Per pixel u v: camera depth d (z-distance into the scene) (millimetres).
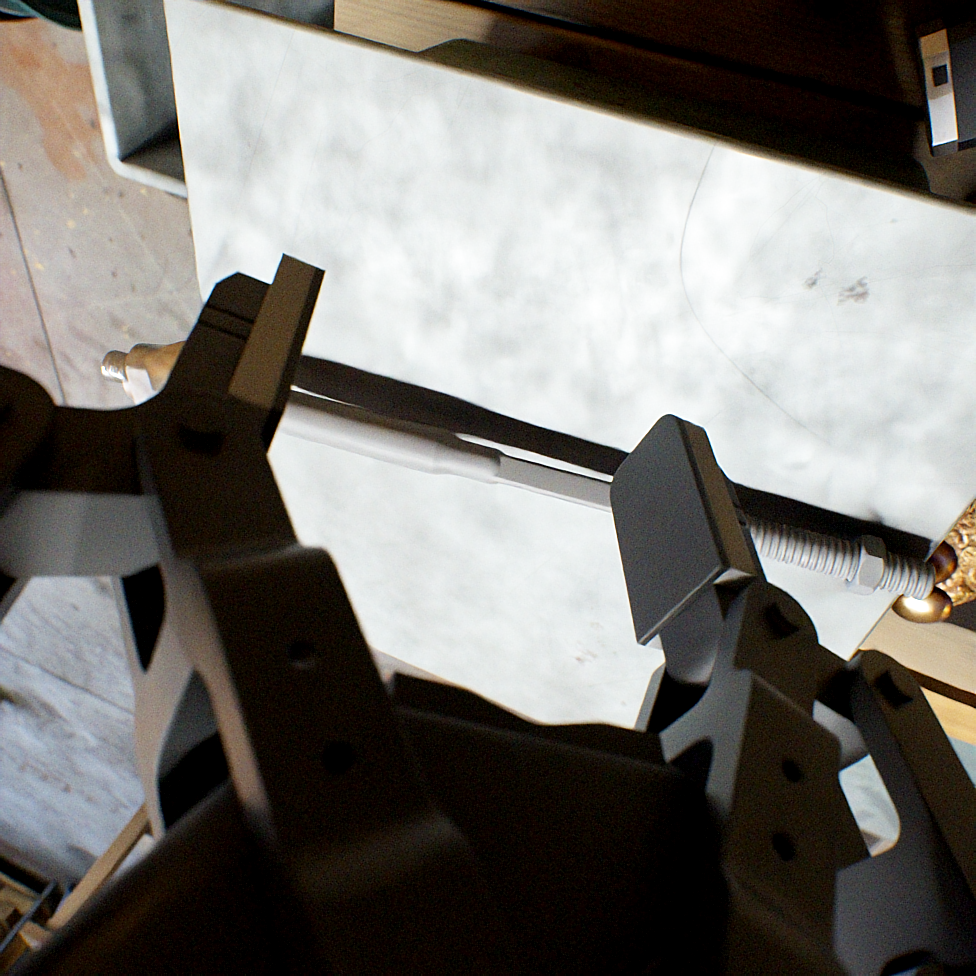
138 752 80
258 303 105
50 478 72
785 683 94
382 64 206
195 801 76
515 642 331
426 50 312
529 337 239
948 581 361
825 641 266
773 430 226
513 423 261
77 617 2938
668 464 129
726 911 60
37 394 71
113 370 285
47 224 1754
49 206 1718
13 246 1841
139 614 82
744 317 209
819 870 70
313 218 243
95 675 3207
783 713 82
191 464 74
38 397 71
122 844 3148
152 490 72
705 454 127
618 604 293
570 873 65
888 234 184
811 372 211
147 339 1856
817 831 73
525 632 325
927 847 90
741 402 224
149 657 79
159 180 865
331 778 54
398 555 326
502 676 349
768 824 71
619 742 78
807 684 96
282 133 229
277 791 52
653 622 118
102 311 1858
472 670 356
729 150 186
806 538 231
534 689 346
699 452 127
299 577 65
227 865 53
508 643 333
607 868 67
